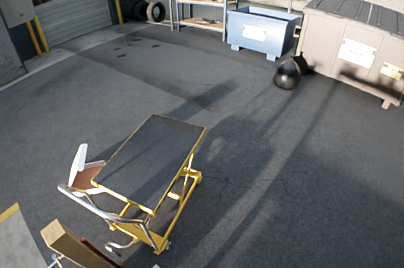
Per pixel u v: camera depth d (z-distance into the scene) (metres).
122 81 3.382
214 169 2.003
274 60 3.757
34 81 3.759
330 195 1.709
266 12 4.007
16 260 1.350
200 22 4.805
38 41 4.916
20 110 2.986
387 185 1.707
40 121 2.714
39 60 4.704
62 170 2.052
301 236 1.475
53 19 5.090
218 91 3.008
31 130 2.577
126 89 3.176
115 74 3.601
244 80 3.230
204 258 1.418
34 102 3.127
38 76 3.923
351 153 2.048
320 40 2.795
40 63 4.518
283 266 1.328
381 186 1.709
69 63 4.248
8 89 3.650
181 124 1.510
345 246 1.365
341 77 2.880
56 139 2.413
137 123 2.553
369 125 2.374
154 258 1.428
